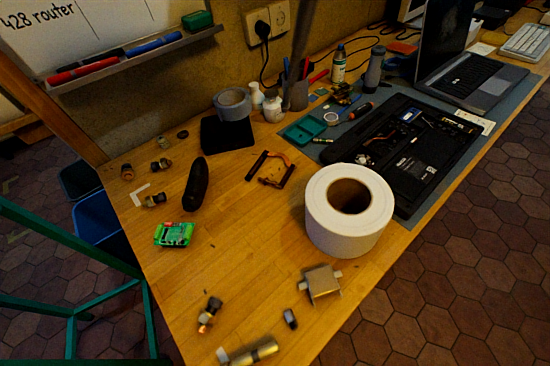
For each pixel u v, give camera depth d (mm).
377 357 981
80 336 1113
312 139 645
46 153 1949
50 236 718
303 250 463
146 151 676
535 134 1670
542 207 1330
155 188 589
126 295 1209
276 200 540
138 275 1078
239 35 715
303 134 663
